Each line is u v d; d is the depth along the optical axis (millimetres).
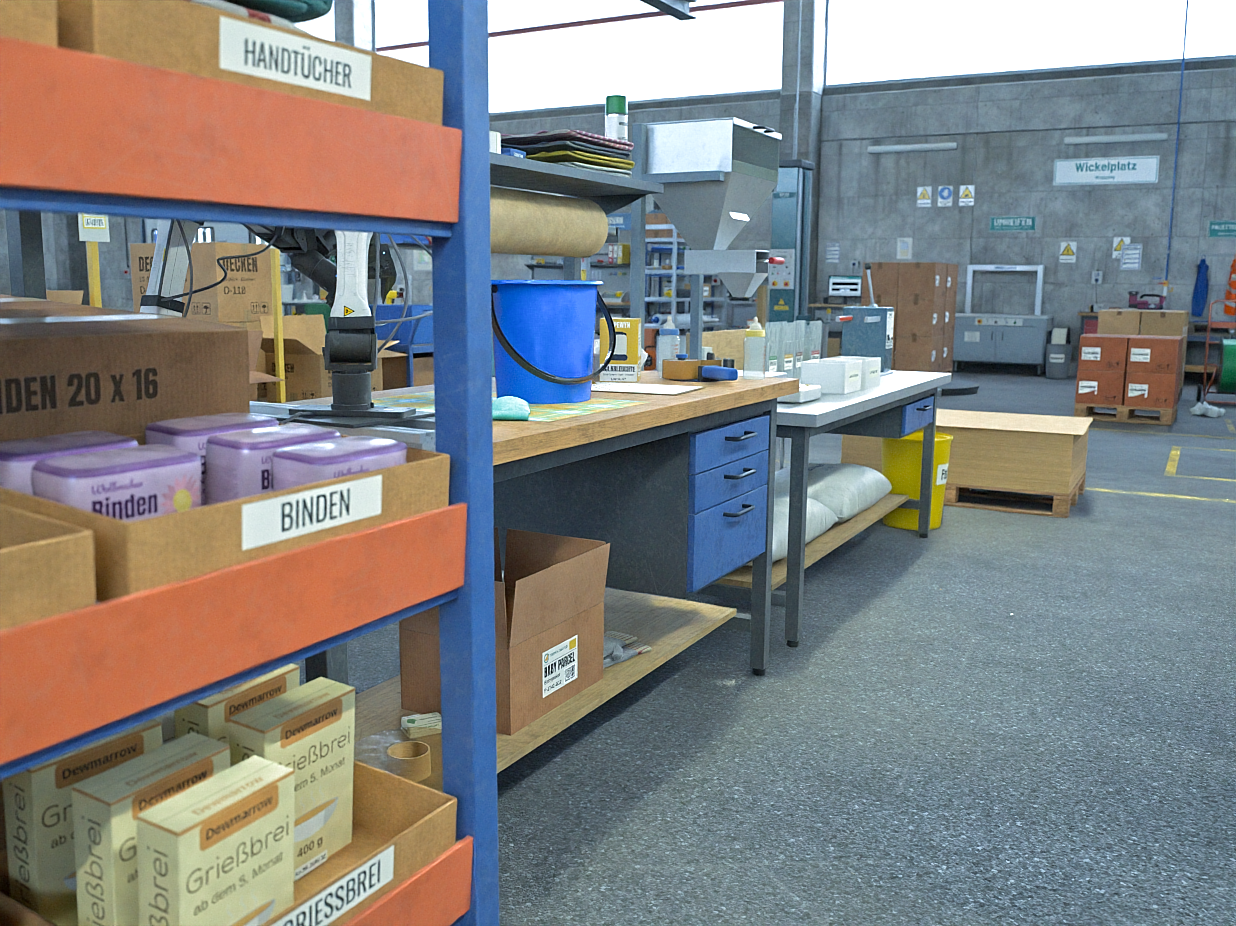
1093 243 14513
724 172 3420
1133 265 14304
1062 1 14366
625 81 17623
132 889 946
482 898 1226
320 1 991
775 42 16335
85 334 1050
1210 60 13567
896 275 11721
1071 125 14402
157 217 795
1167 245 14085
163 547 816
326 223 946
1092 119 14268
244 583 881
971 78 14986
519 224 2671
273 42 864
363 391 1753
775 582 3523
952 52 15136
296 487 931
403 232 1036
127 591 796
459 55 1067
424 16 19335
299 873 1142
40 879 977
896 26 15451
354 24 19458
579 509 2832
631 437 2337
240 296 5508
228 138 830
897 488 5159
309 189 911
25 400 1002
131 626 790
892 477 5171
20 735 723
